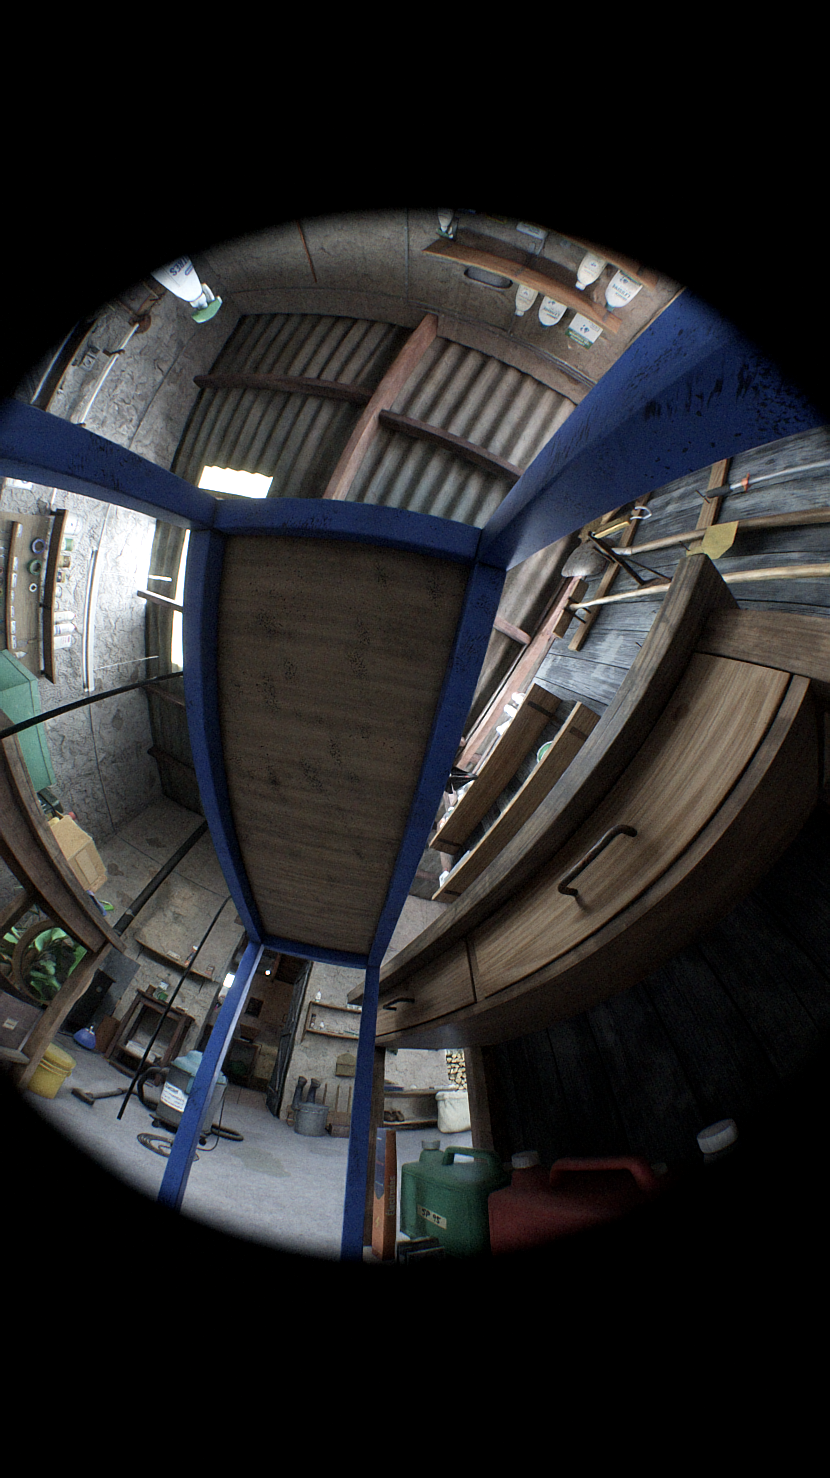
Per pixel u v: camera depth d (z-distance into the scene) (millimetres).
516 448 1303
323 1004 2062
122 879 2045
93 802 1955
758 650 117
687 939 232
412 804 278
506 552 142
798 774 107
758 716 114
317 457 1403
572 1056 323
